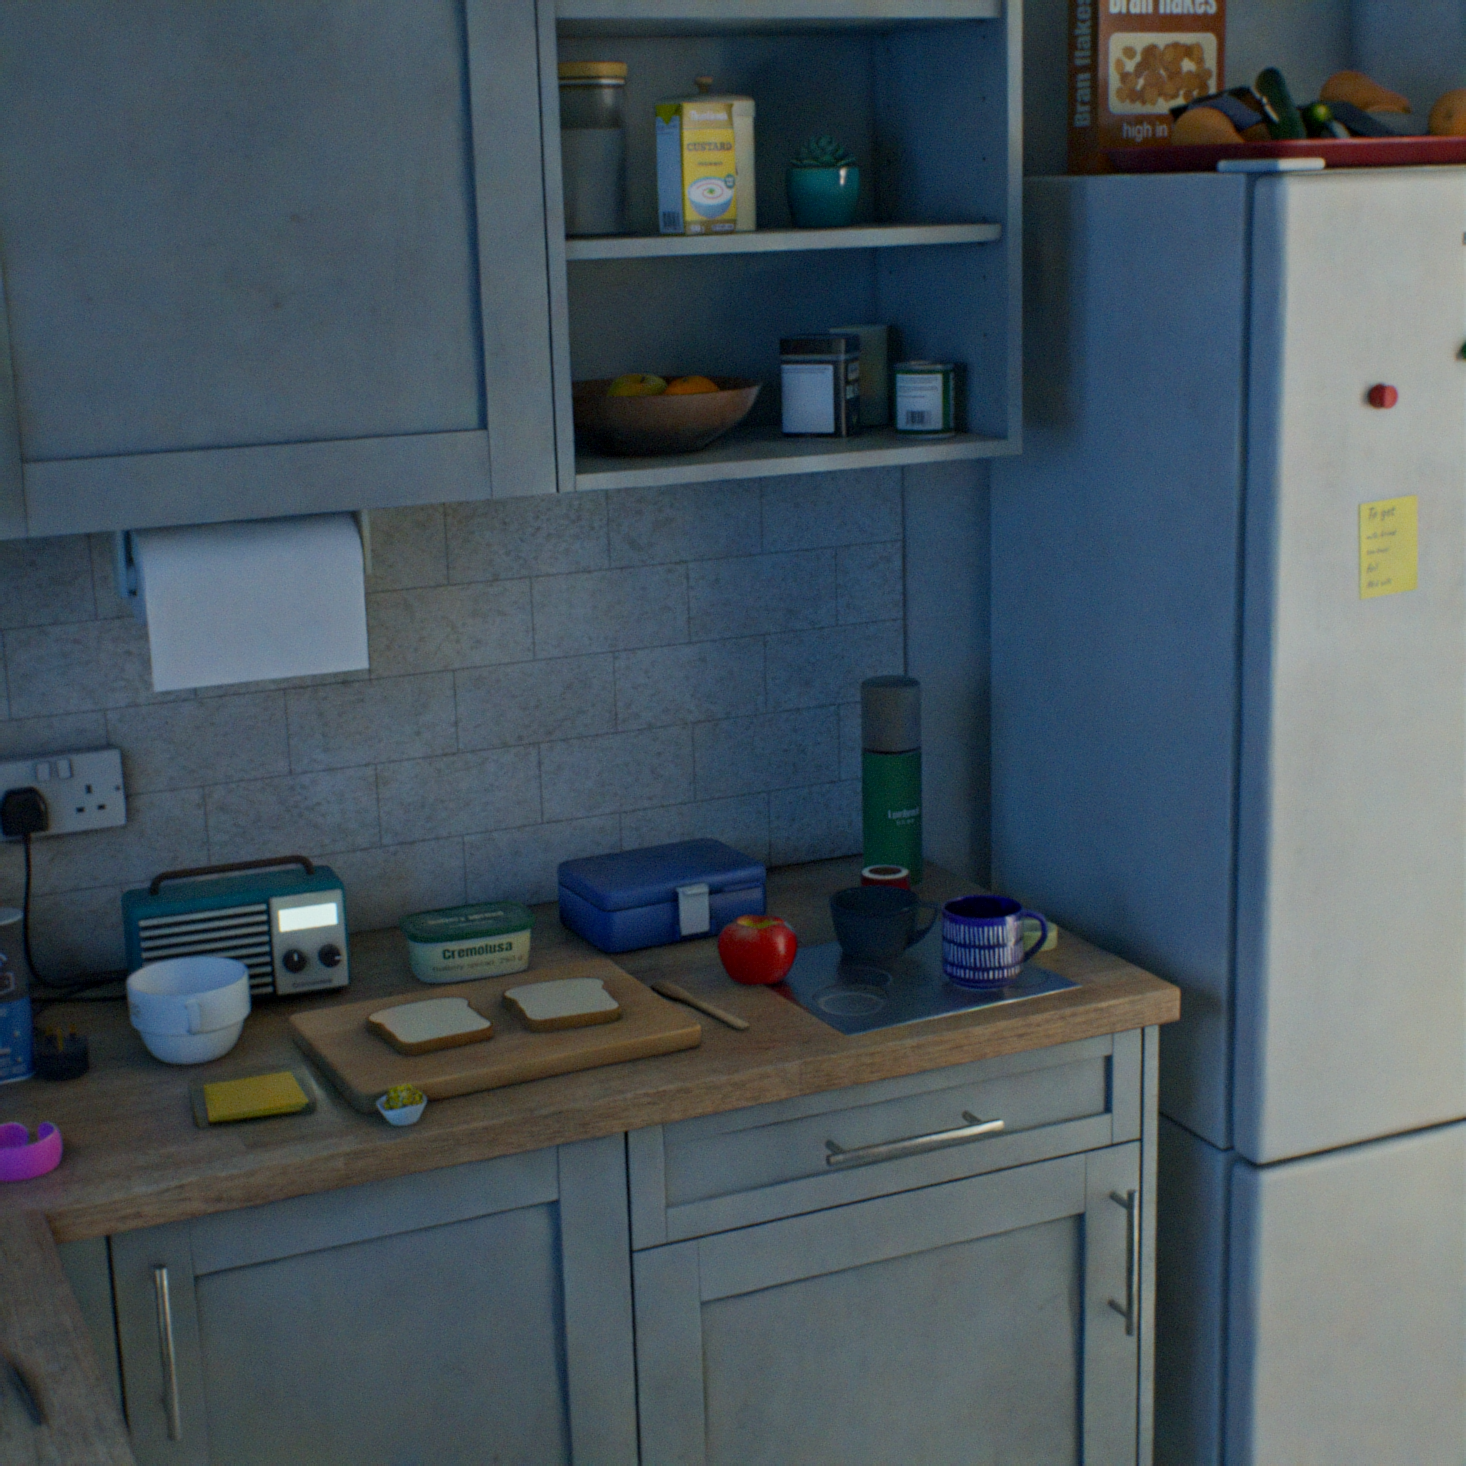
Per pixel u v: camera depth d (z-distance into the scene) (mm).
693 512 2816
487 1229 2262
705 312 2761
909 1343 2494
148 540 2340
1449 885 2606
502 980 2506
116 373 2204
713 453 2553
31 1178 2090
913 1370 2503
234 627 2372
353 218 2265
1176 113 2674
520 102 2302
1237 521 2470
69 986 2574
